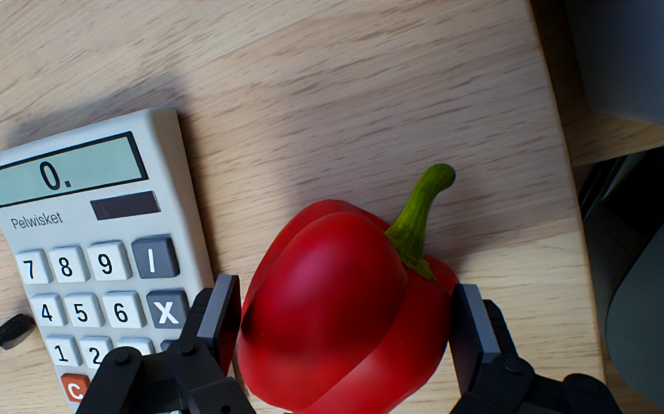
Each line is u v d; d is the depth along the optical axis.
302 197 0.212
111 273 0.247
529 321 0.182
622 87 0.195
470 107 0.168
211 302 0.165
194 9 0.205
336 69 0.187
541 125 0.159
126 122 0.207
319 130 0.199
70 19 0.235
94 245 0.249
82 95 0.247
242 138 0.216
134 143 0.210
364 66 0.182
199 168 0.230
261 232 0.227
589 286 0.168
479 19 0.157
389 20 0.171
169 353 0.144
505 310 0.186
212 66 0.210
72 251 0.254
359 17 0.176
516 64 0.156
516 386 0.116
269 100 0.204
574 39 0.246
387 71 0.178
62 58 0.245
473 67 0.163
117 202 0.231
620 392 0.797
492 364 0.123
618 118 0.260
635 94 0.183
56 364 0.298
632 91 0.186
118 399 0.131
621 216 0.588
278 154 0.210
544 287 0.176
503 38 0.155
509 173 0.169
